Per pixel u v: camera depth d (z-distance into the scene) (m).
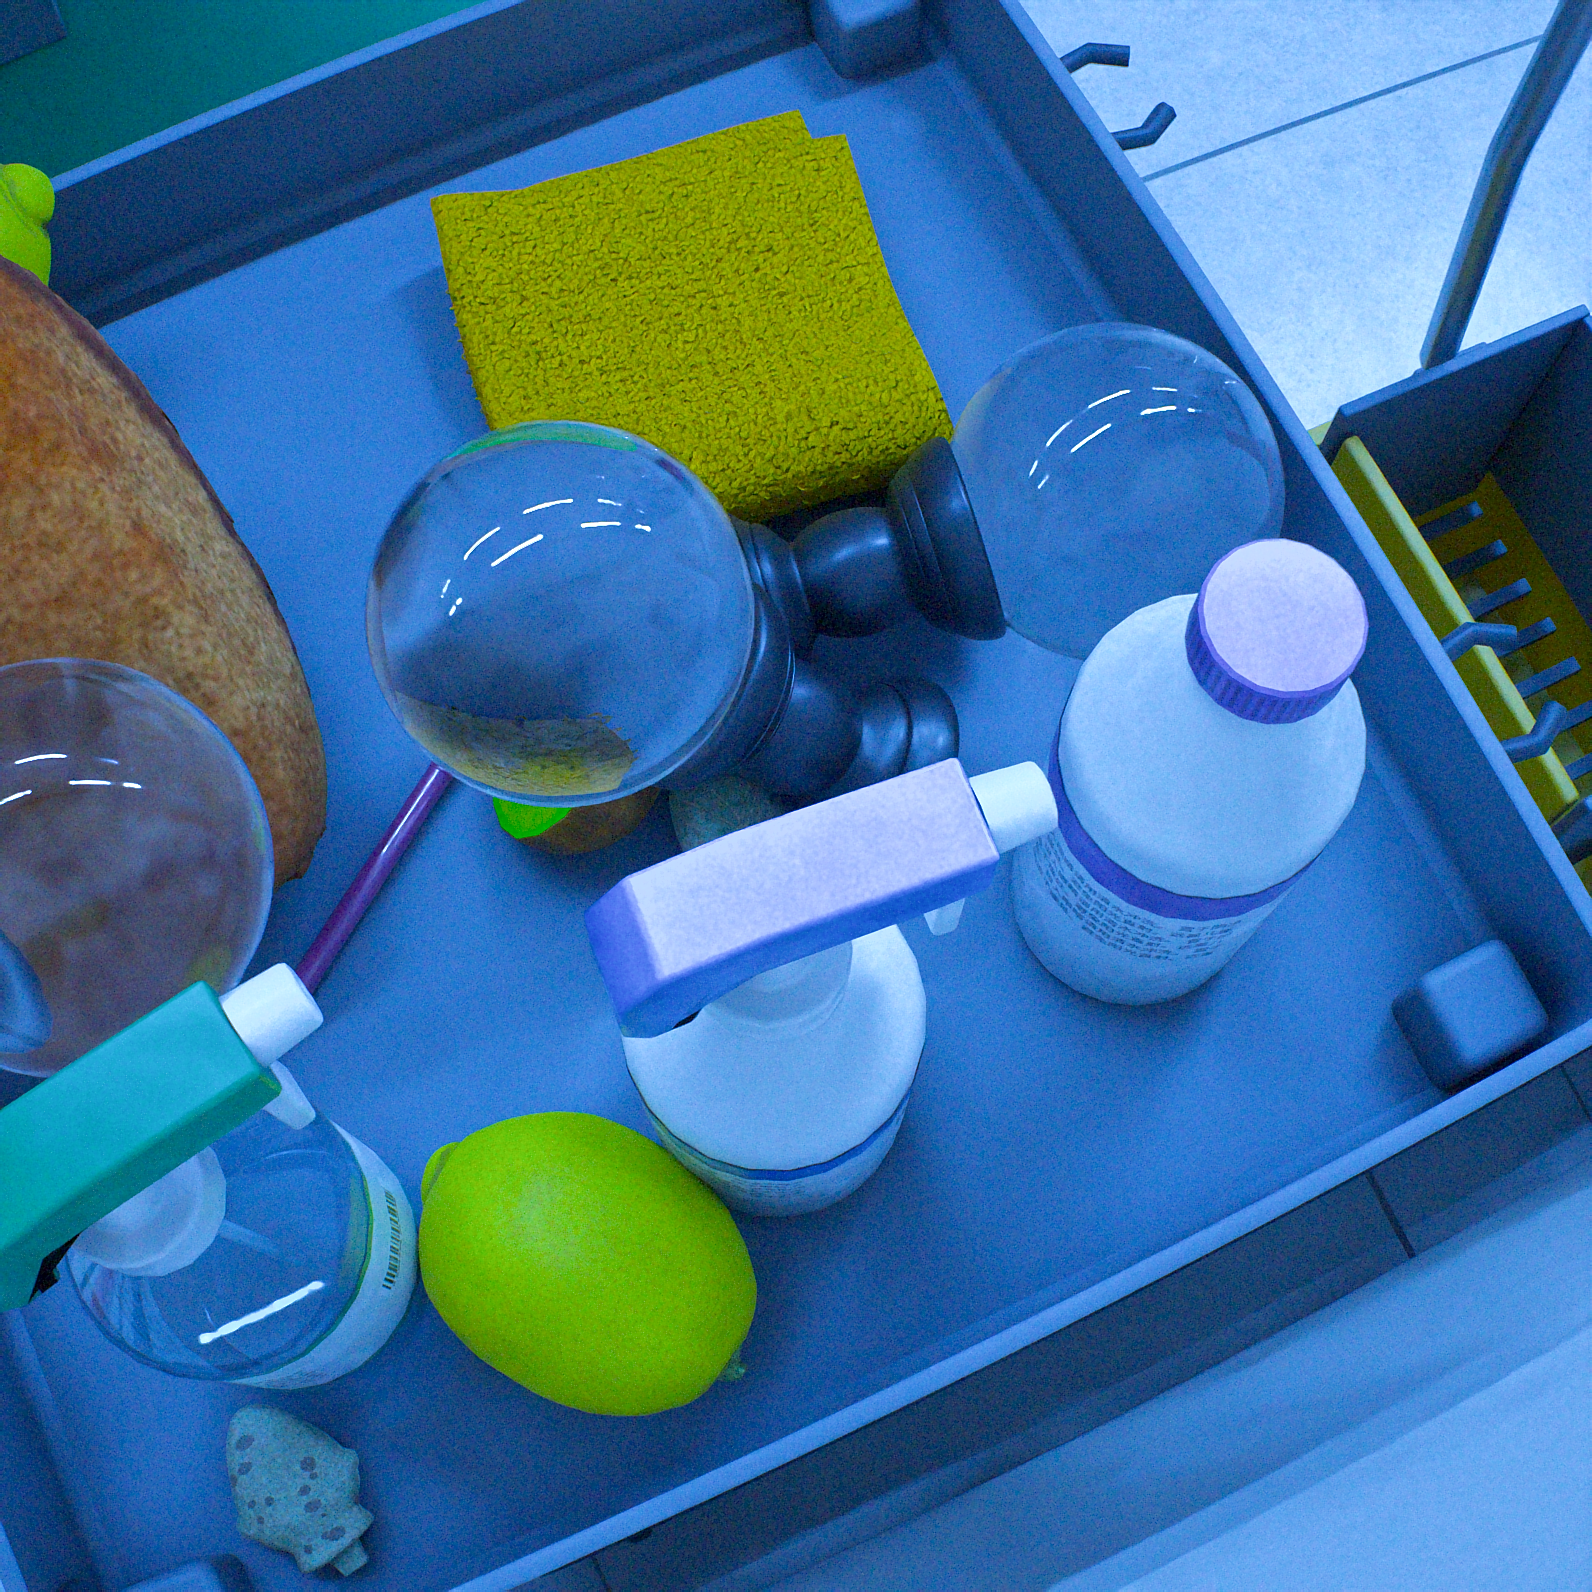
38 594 0.486
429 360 0.646
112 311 0.653
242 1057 0.350
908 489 0.561
